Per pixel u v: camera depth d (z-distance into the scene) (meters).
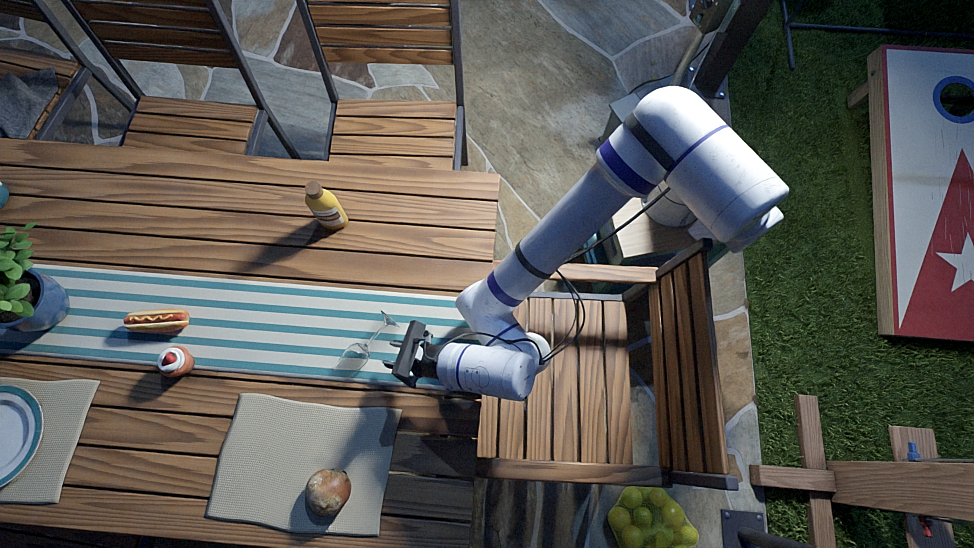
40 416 1.234
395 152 1.845
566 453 1.507
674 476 1.253
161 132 1.876
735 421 1.963
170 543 1.825
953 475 1.360
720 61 2.275
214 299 1.350
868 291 2.116
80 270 1.377
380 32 1.668
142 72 2.505
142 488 1.199
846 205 2.261
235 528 1.171
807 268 2.164
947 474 1.378
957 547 1.817
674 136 0.856
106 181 1.468
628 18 2.614
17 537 1.435
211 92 2.465
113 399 1.267
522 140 2.375
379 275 1.373
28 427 1.231
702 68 2.393
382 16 1.617
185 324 1.298
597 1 2.651
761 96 2.436
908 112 2.126
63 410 1.255
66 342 1.312
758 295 2.125
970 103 2.332
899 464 1.541
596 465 1.290
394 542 1.162
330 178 1.470
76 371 1.289
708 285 1.214
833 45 2.554
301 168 1.481
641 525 1.749
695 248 1.258
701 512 1.856
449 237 1.409
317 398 1.267
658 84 2.110
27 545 1.429
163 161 1.489
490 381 1.033
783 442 1.921
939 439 1.937
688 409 1.229
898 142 2.106
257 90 1.850
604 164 0.938
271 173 1.476
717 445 1.102
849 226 2.228
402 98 2.454
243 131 1.875
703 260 1.234
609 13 2.625
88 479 1.206
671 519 1.723
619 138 0.922
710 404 1.142
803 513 1.853
